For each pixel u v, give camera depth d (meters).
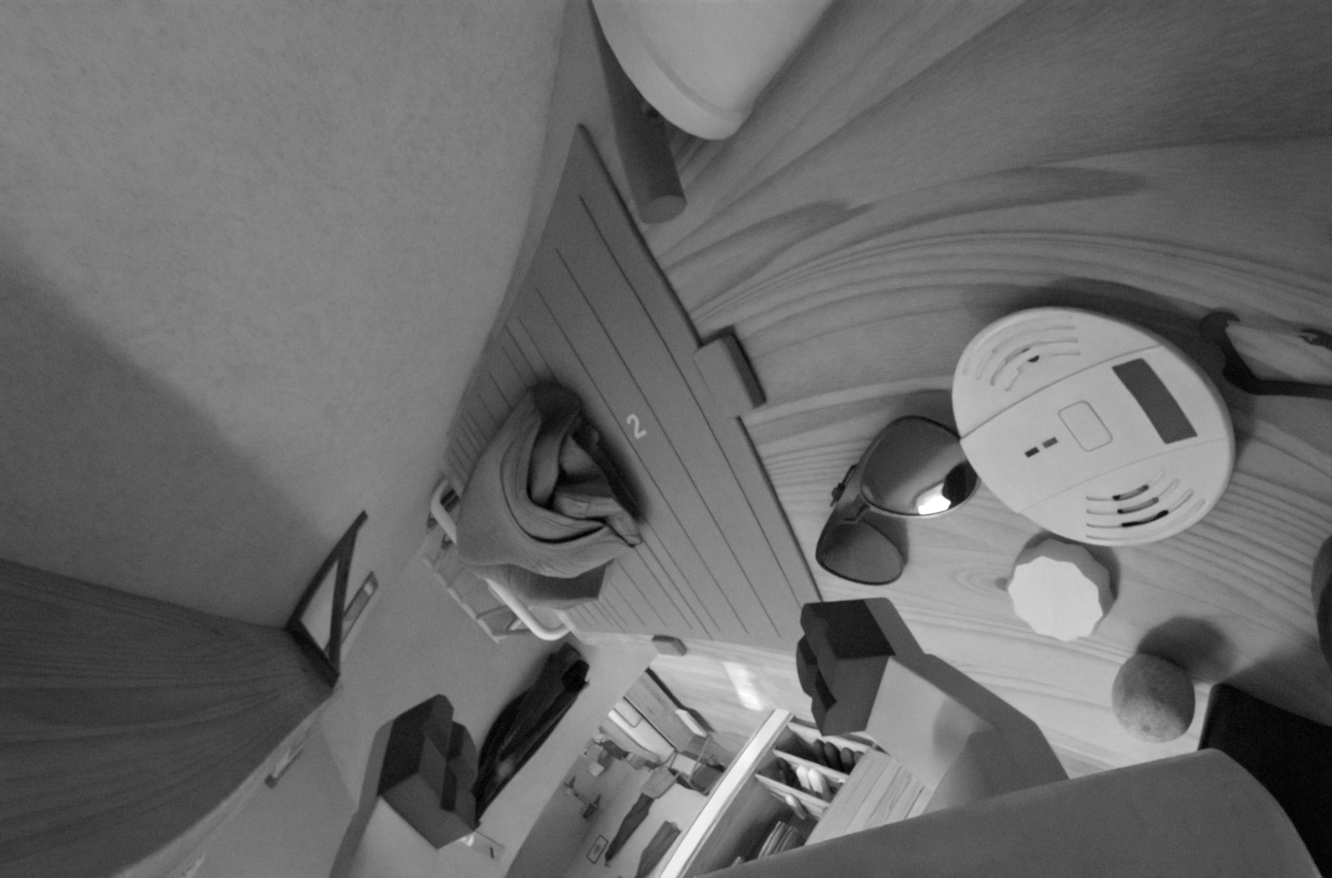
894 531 0.222
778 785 2.471
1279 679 0.169
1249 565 0.131
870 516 0.218
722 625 0.401
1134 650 0.215
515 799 1.389
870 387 0.135
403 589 0.573
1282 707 0.181
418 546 0.508
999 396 0.101
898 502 0.186
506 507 0.189
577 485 0.201
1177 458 0.091
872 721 0.073
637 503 0.262
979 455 0.128
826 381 0.136
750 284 0.062
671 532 0.289
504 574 0.296
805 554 0.271
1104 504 0.125
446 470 0.183
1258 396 0.053
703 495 0.238
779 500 0.230
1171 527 0.118
